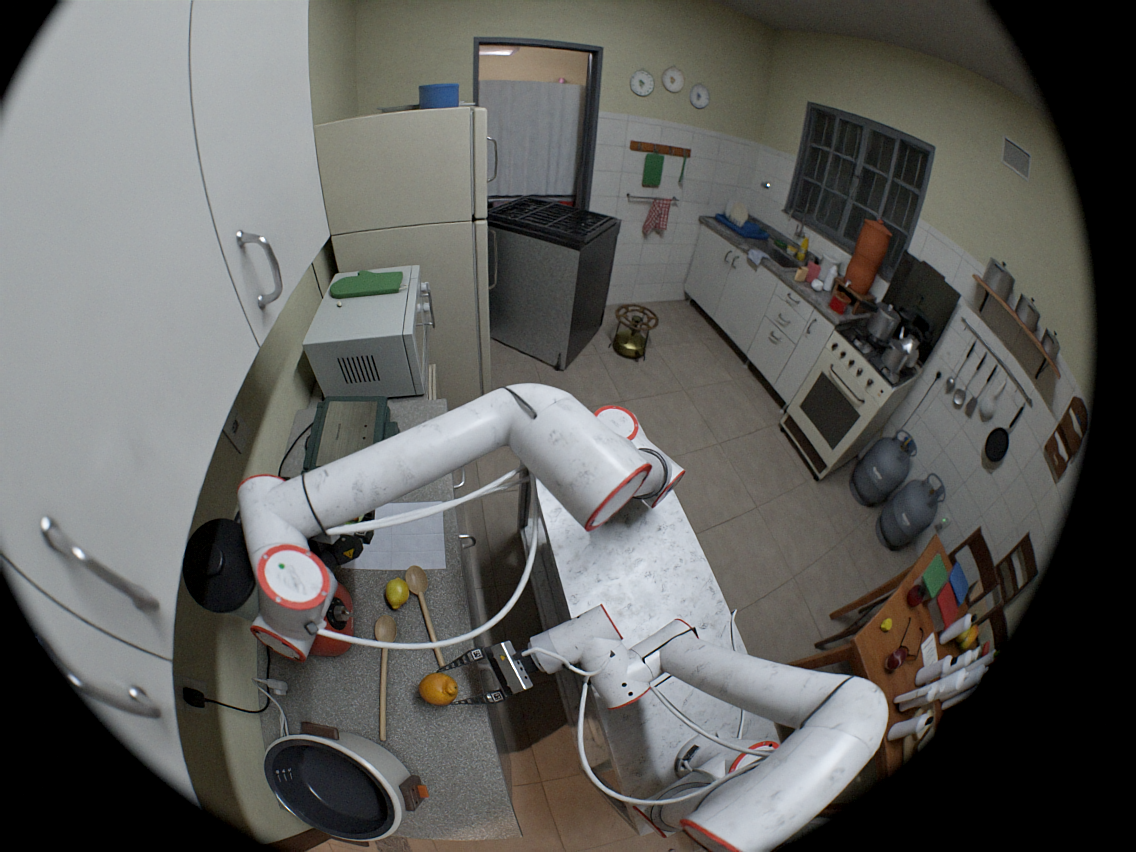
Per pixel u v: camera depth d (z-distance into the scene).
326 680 0.409
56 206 0.065
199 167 0.241
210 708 0.174
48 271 0.067
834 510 1.457
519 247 2.136
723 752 0.232
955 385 0.949
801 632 0.938
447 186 1.292
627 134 2.274
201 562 0.279
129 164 0.136
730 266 2.535
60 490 0.058
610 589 0.677
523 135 2.574
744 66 1.973
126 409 0.148
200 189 0.251
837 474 1.659
